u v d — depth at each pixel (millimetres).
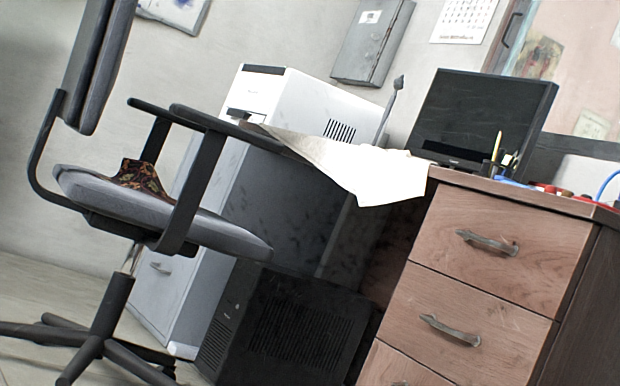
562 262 1403
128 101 2220
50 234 3310
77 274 3310
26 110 3193
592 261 1391
